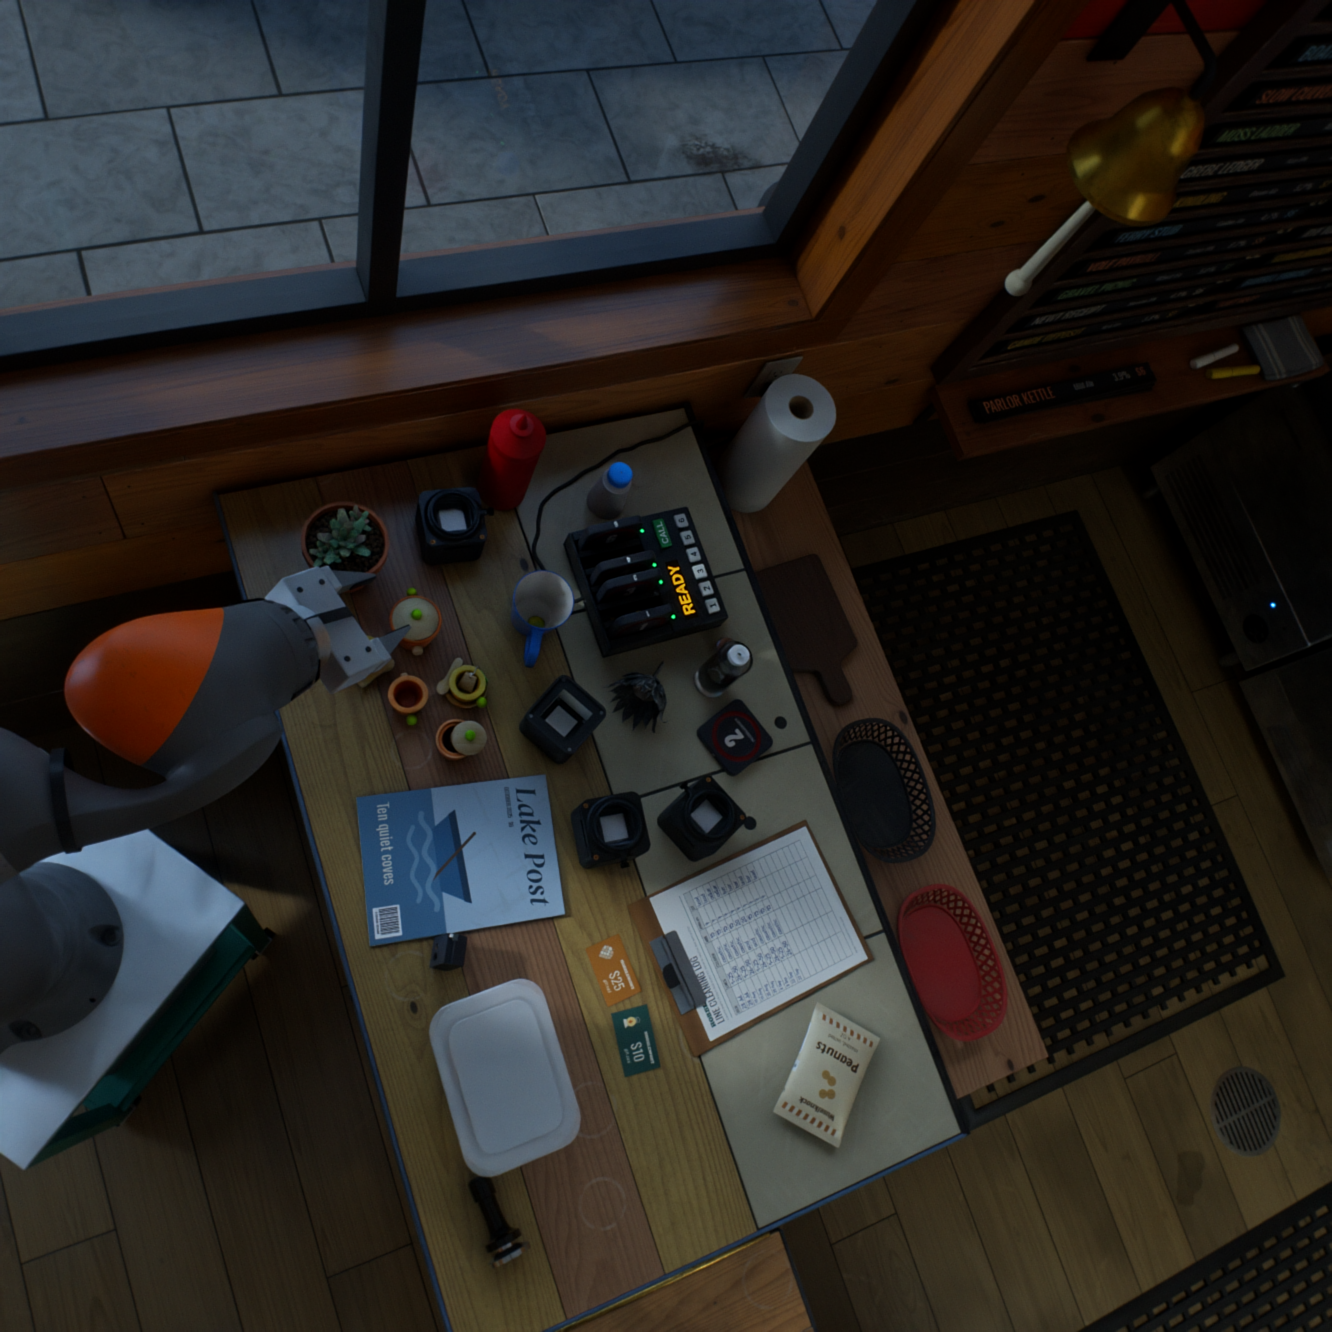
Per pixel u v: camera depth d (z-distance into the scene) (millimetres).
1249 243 2079
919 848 1950
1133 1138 2883
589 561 1791
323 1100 2430
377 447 1741
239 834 2547
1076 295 2042
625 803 1618
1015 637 3236
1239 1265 2849
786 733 1815
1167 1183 2870
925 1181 2713
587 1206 1529
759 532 2101
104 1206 2266
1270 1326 2816
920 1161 2724
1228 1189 2908
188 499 1700
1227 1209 2891
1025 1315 2677
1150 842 3146
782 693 1835
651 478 1892
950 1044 1898
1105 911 3045
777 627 2030
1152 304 2215
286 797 2597
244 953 2289
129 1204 2279
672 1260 1536
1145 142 1324
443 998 1561
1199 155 1661
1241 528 3163
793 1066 1642
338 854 1582
